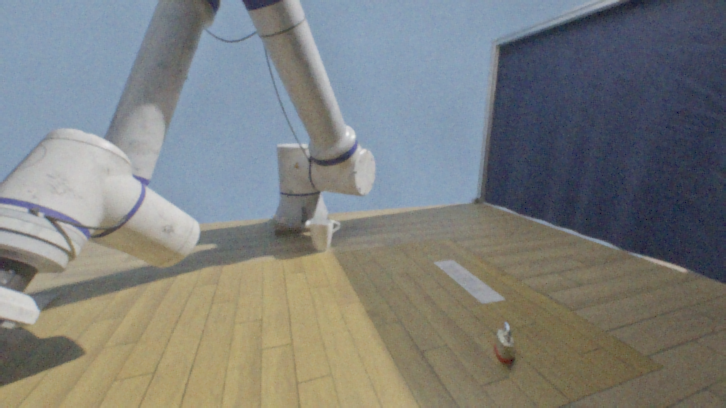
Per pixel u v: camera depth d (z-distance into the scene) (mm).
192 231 524
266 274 758
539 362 481
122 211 422
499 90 1408
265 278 737
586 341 531
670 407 407
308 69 730
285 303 634
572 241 1019
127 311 599
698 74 761
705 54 747
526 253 914
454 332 550
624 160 940
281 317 587
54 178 358
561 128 1134
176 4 591
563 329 563
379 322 575
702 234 778
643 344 527
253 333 540
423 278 748
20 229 323
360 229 1111
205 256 861
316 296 662
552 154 1176
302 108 798
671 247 845
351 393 420
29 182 346
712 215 757
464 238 1033
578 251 934
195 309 608
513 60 1313
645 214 885
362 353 495
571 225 1126
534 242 1005
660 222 859
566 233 1099
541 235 1074
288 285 706
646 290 708
